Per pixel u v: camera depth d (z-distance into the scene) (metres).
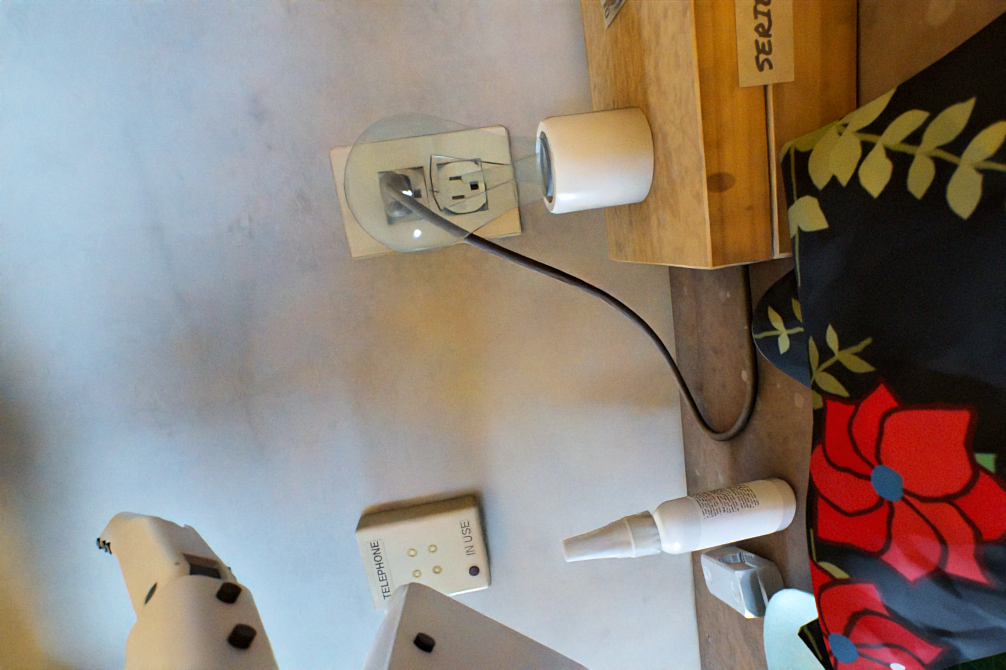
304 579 0.376
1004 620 0.121
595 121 0.203
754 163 0.170
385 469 0.367
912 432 0.130
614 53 0.227
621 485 0.394
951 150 0.118
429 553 0.358
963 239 0.116
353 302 0.341
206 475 0.352
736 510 0.242
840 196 0.144
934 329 0.124
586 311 0.363
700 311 0.317
